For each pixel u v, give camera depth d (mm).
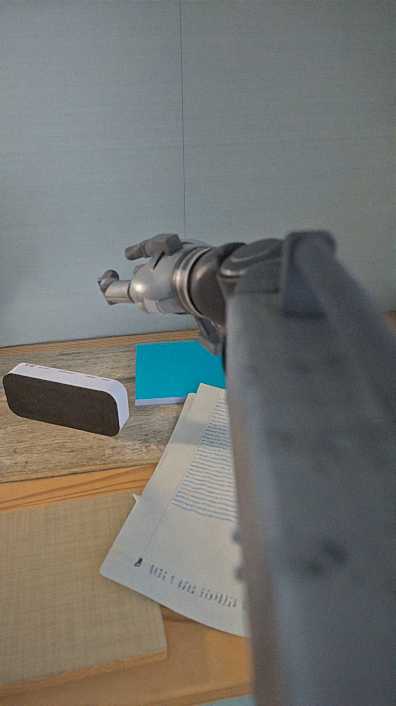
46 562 528
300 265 230
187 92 764
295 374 203
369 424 173
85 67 727
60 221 827
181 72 750
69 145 774
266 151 825
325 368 207
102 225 841
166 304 474
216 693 453
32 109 743
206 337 523
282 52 758
